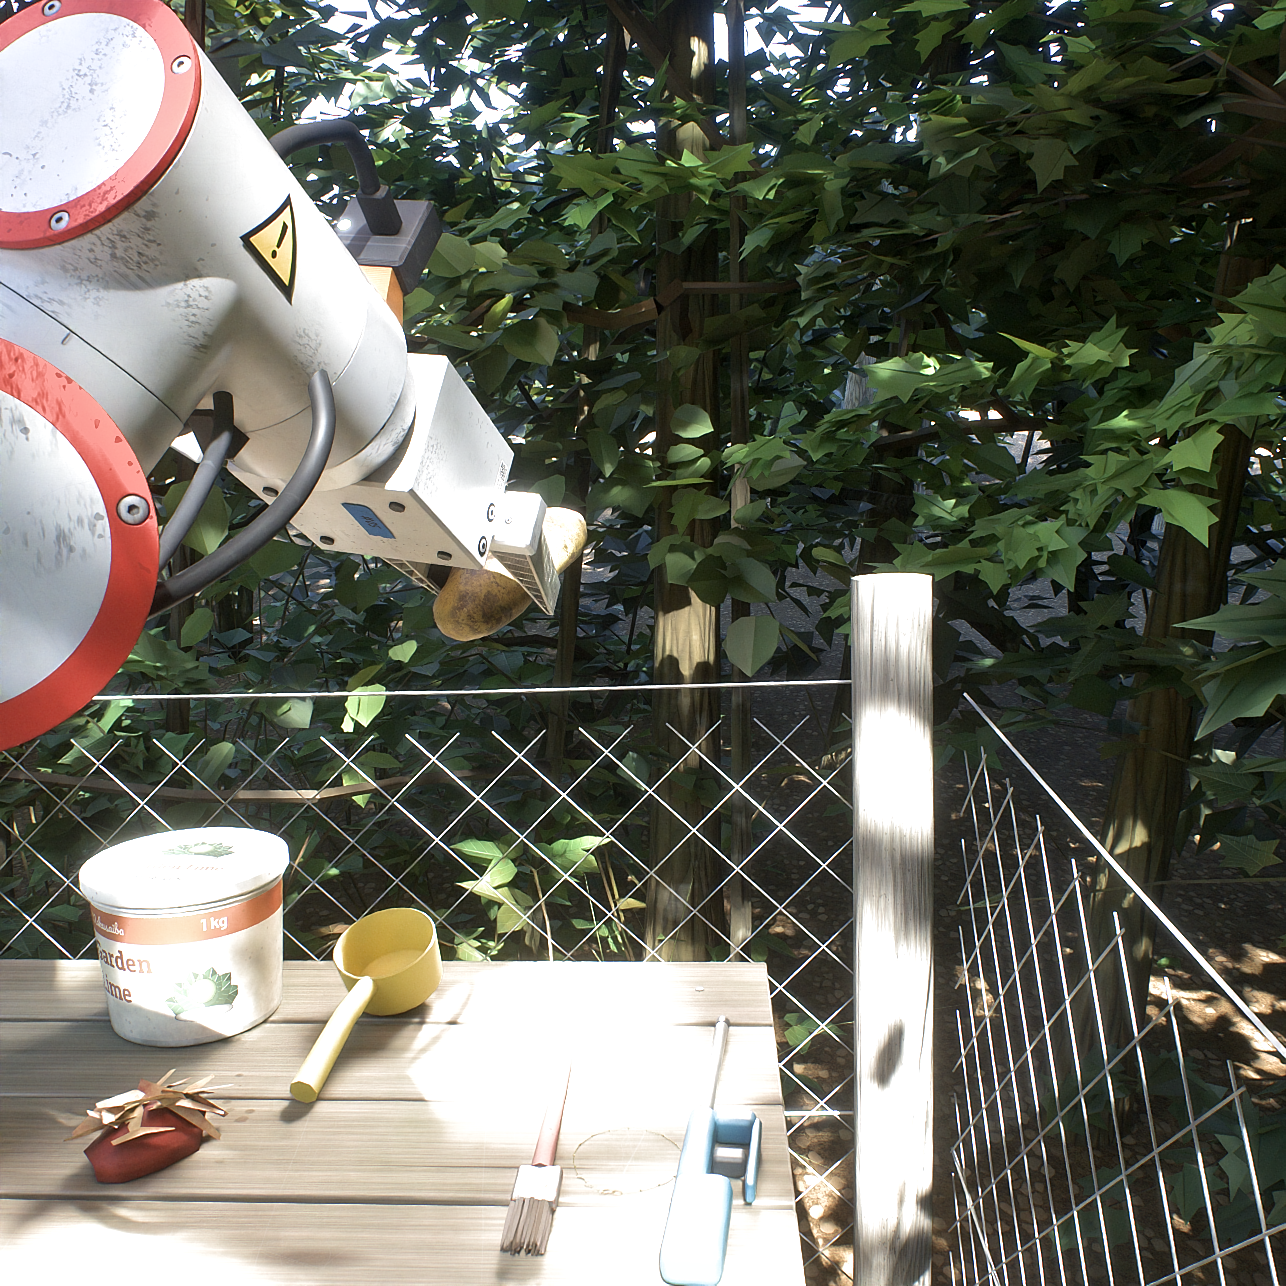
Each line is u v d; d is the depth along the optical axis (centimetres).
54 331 32.4
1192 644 152.5
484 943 238.9
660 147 212.5
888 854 114.0
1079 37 159.0
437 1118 74.2
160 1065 81.2
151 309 33.6
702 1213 61.6
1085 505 125.6
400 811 262.3
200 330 34.9
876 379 140.0
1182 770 198.6
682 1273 58.8
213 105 32.6
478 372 135.2
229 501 197.1
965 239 147.8
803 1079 225.7
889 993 116.3
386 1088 77.9
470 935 231.5
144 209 31.7
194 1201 67.4
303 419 40.8
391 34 255.8
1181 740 196.4
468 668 244.7
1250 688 79.8
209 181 32.8
